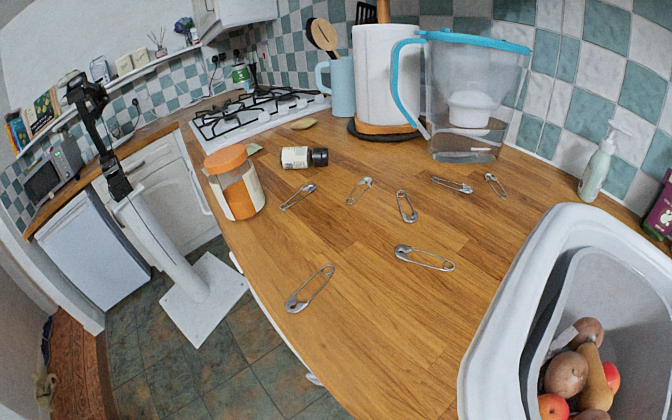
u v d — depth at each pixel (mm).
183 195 1253
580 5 208
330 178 427
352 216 349
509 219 326
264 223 347
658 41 115
